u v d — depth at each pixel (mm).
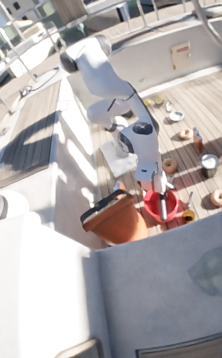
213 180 818
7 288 174
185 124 1099
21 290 168
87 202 883
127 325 290
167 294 302
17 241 211
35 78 1518
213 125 1004
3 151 949
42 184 640
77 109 1348
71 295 251
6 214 530
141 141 564
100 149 1272
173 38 1174
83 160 1059
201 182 840
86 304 276
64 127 944
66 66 615
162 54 1276
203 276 294
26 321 146
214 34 599
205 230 346
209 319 241
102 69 548
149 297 311
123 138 638
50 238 268
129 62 1312
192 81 1336
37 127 932
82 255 341
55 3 1177
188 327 247
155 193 820
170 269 330
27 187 666
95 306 299
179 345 235
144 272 347
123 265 373
